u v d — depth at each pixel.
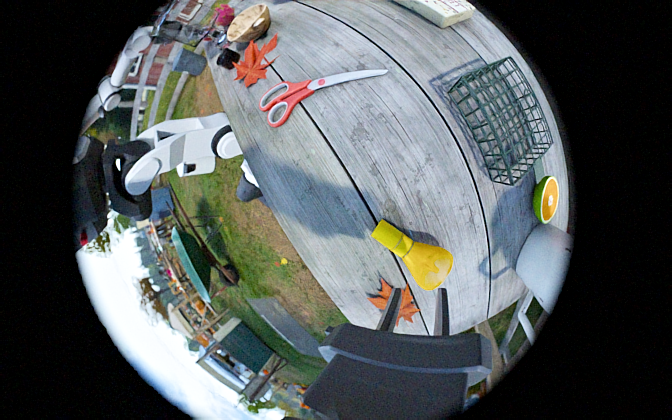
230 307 2.538
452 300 0.170
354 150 0.188
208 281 1.185
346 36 0.142
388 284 0.211
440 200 0.159
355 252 0.220
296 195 0.235
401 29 0.108
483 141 0.106
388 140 0.169
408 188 0.173
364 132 0.178
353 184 0.203
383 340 0.059
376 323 0.239
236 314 2.507
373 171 0.185
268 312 1.785
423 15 0.077
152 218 1.833
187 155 0.340
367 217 0.202
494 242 0.128
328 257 0.240
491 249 0.132
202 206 1.764
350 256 0.225
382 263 0.207
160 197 2.211
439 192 0.158
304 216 0.239
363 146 0.182
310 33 0.157
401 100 0.149
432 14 0.063
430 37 0.096
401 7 0.086
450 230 0.159
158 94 1.204
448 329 0.051
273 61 0.194
